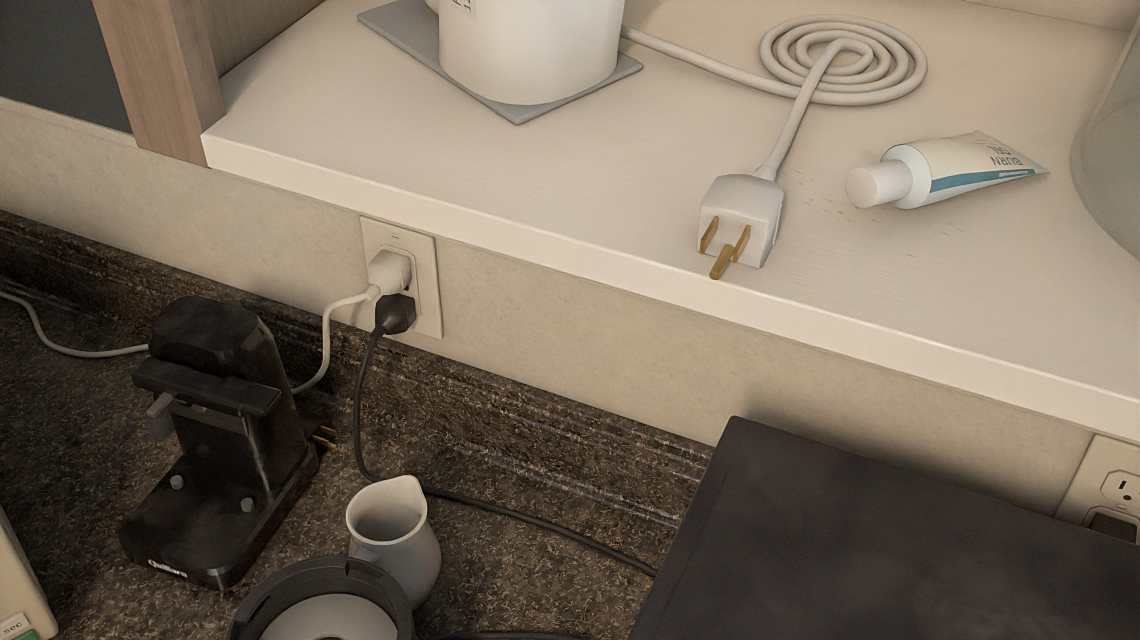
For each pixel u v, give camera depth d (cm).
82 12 90.6
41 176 108.0
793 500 68.1
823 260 42.7
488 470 99.9
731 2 58.8
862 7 58.5
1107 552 65.4
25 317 114.8
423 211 46.2
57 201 109.5
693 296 42.7
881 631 61.3
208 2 50.6
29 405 105.6
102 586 90.6
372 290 89.3
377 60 54.0
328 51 54.6
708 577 63.9
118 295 111.7
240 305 105.1
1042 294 41.3
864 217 44.8
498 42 48.1
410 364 99.6
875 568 64.4
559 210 45.0
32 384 107.7
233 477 94.4
